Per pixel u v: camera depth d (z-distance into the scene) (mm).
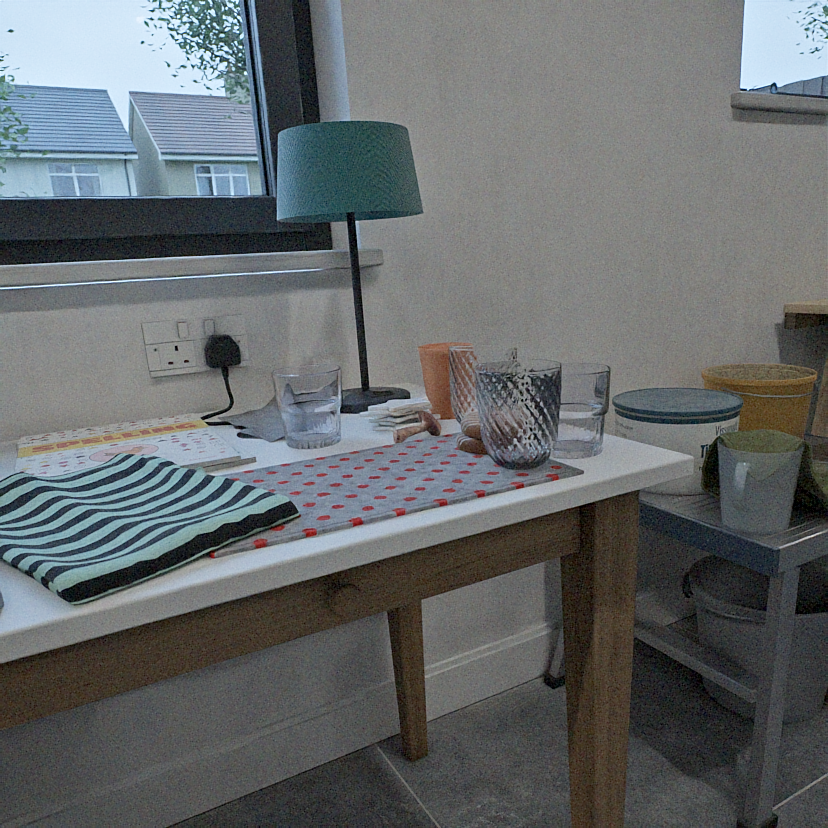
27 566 477
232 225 1127
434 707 1396
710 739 1299
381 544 537
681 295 1517
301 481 670
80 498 624
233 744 1204
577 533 705
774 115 1543
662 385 1545
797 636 1255
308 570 512
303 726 1257
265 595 553
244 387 1095
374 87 1098
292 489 648
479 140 1206
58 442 852
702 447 1198
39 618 436
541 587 1492
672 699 1420
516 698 1452
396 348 1210
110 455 775
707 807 1143
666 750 1278
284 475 693
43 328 946
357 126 859
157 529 524
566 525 695
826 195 1685
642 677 1498
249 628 552
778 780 1192
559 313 1366
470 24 1154
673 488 1227
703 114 1442
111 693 509
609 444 751
